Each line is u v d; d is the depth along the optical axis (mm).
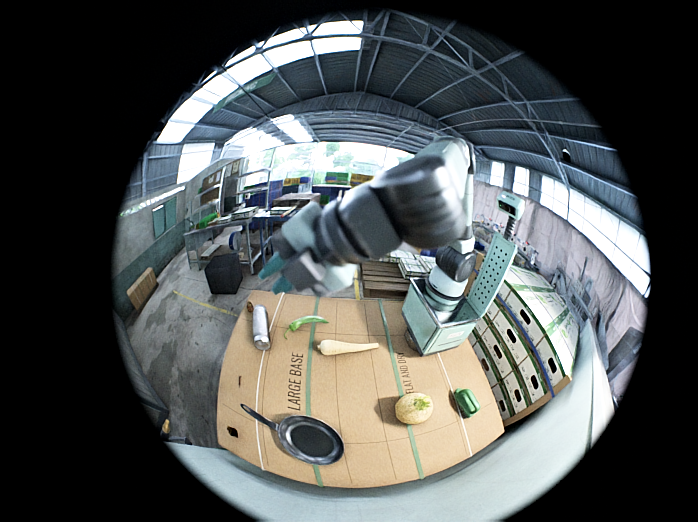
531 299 529
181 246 1735
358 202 126
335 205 142
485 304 526
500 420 317
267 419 243
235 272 1616
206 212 2093
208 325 1012
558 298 709
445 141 185
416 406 365
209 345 834
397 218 136
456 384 537
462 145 193
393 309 880
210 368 636
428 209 116
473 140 3889
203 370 535
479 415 382
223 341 1006
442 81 940
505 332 587
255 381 371
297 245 152
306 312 739
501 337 606
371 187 133
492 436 251
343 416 385
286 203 3200
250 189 1811
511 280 644
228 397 231
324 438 285
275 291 213
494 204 4972
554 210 2110
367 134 6071
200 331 858
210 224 1332
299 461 158
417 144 6516
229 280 1473
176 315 608
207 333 923
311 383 463
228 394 242
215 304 1308
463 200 369
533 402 231
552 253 2495
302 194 3795
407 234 147
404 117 3557
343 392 467
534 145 1177
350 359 592
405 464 223
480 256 813
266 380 400
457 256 506
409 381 546
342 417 381
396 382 538
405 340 720
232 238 1821
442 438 318
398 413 375
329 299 849
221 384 254
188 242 1175
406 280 2426
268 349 514
